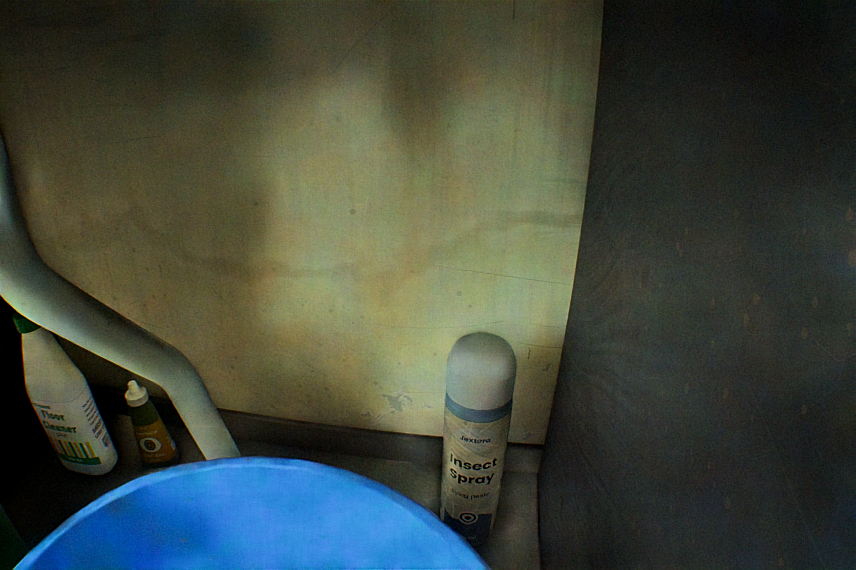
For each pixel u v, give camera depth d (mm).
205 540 271
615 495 267
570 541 366
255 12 402
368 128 445
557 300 503
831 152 99
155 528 249
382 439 604
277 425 617
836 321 97
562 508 418
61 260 559
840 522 86
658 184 239
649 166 254
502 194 459
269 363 586
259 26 409
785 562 102
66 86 449
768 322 129
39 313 254
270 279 532
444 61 409
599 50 388
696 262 188
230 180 483
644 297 255
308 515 274
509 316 518
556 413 514
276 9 400
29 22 417
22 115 469
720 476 147
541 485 562
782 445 114
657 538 193
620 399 283
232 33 413
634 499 233
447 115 431
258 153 467
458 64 409
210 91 442
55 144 483
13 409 525
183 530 260
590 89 405
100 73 440
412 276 510
